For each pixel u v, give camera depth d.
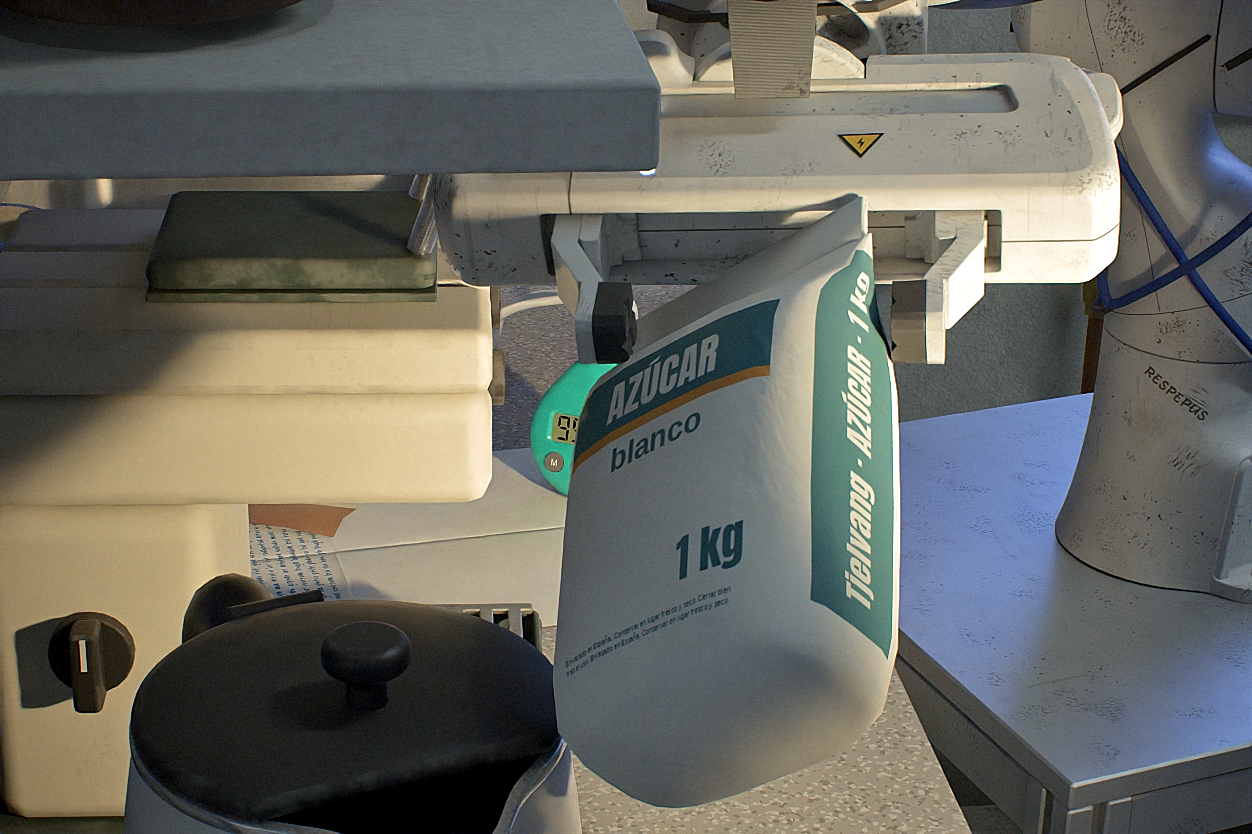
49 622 0.879
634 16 2.286
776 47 0.695
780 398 0.605
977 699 1.287
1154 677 1.313
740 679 0.568
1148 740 1.249
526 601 1.164
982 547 1.461
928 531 1.481
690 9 0.754
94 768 0.905
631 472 0.620
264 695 0.629
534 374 1.443
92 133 0.453
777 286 0.639
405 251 0.875
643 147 0.467
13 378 0.840
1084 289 2.393
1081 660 1.329
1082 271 0.681
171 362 0.842
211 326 0.847
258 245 0.878
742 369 0.616
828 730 0.583
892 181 0.673
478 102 0.460
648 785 0.607
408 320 0.857
